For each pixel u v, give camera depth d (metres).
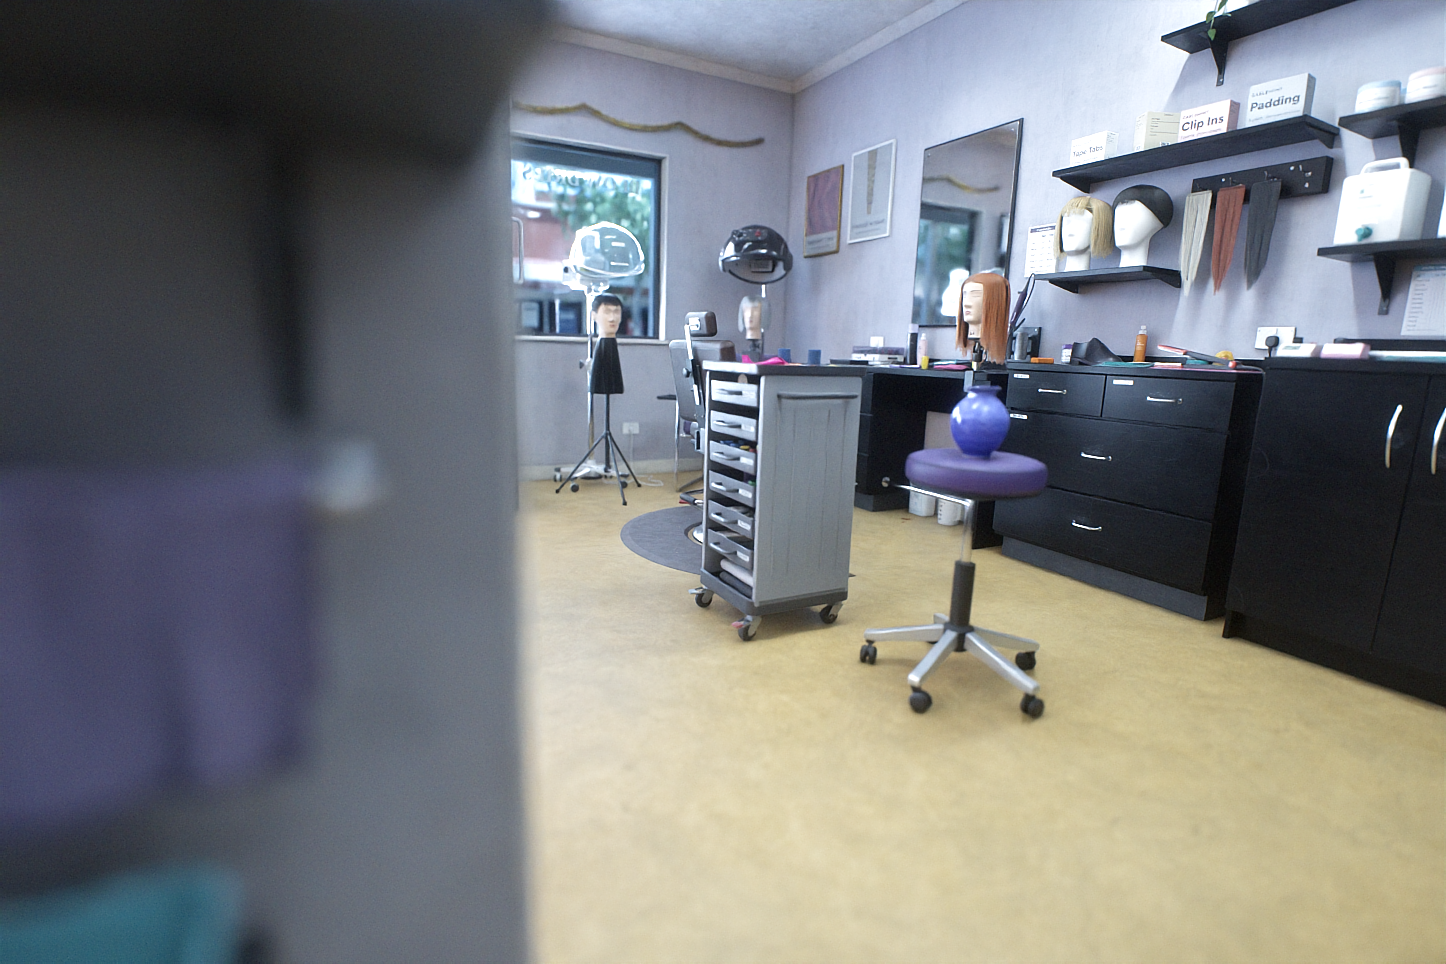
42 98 0.312
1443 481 1.711
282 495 0.344
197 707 0.339
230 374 0.391
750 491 2.039
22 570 0.306
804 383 1.998
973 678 1.895
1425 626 1.757
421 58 0.264
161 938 0.337
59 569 0.312
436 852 0.500
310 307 0.400
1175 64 2.604
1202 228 2.479
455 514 0.463
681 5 3.711
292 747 0.369
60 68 0.276
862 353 3.980
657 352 4.698
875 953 1.011
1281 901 1.120
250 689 0.355
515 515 0.482
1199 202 2.481
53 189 0.341
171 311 0.373
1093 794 1.397
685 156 4.538
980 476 1.625
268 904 0.452
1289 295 2.335
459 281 0.438
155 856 0.416
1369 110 1.947
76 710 0.321
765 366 1.923
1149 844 1.253
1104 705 1.762
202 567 0.333
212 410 0.390
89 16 0.230
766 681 1.846
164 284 0.369
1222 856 1.224
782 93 4.776
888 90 3.991
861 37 4.027
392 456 0.439
